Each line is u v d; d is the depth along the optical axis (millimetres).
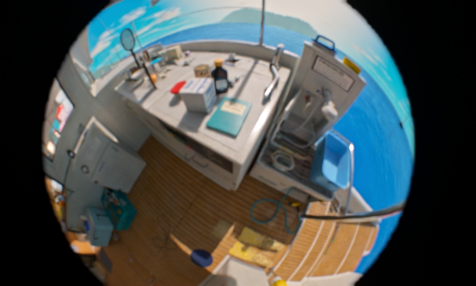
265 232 907
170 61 696
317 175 610
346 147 617
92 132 482
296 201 1025
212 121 338
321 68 357
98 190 796
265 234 893
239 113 349
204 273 671
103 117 716
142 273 501
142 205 1037
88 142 458
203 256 787
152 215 989
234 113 350
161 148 1406
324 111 338
